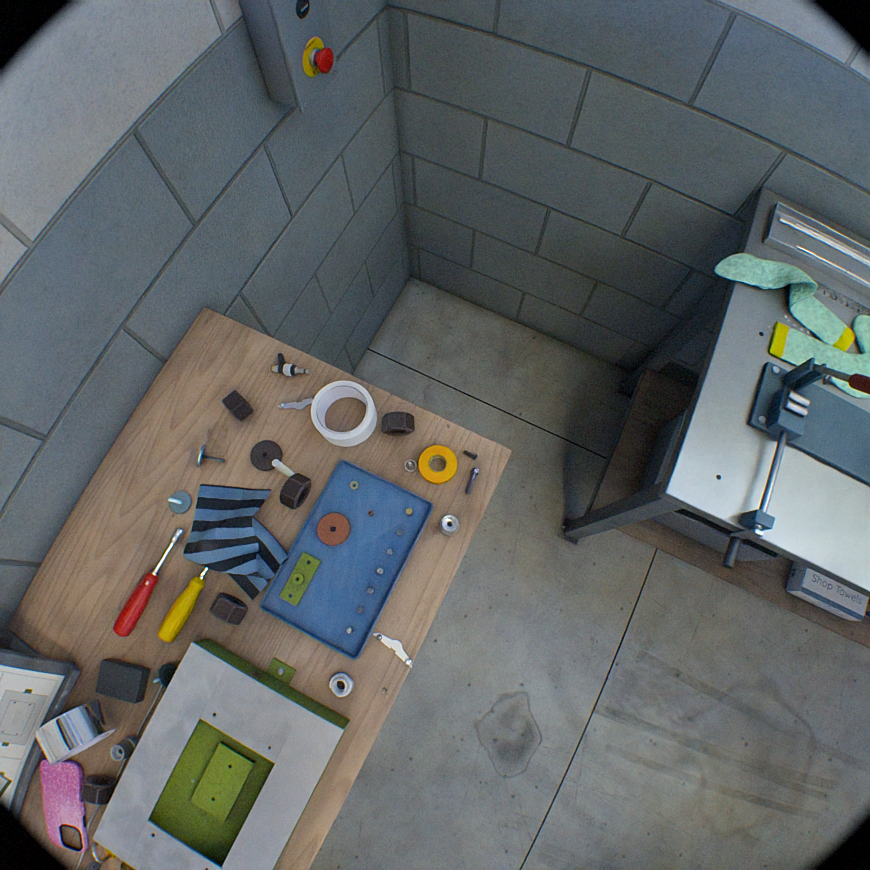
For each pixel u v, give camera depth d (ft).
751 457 2.544
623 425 5.047
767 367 2.649
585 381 5.909
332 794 2.206
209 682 2.175
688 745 4.790
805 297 2.694
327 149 3.343
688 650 5.062
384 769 4.734
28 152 1.541
